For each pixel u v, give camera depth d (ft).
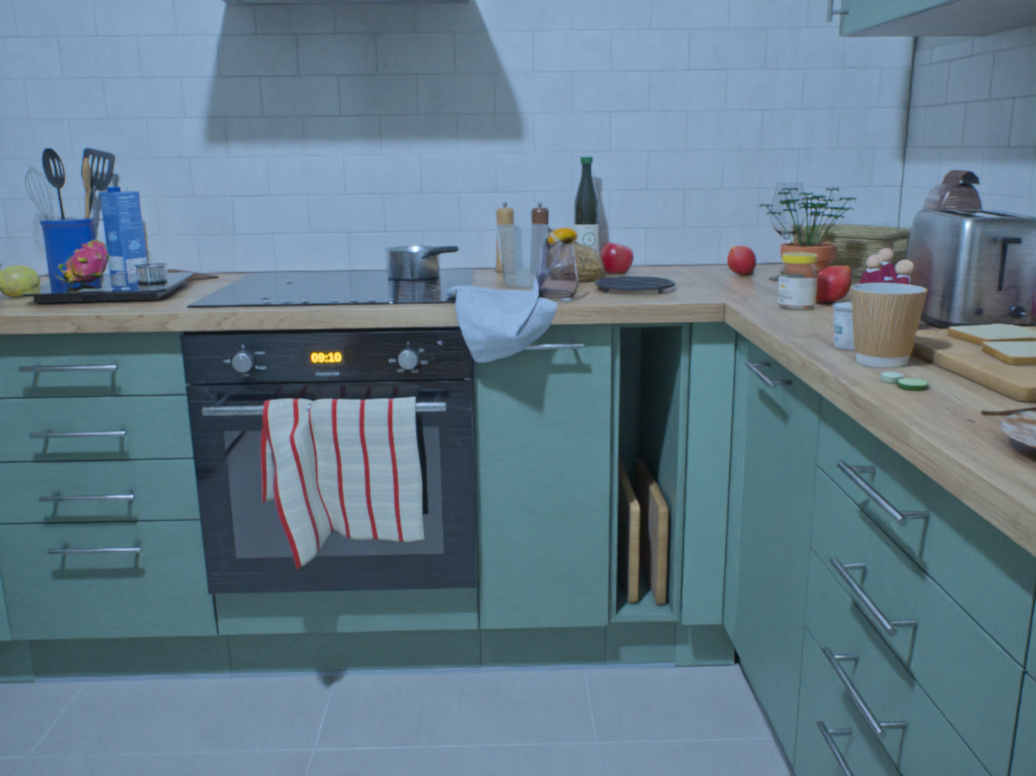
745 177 7.965
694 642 7.229
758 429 5.905
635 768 6.108
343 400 6.121
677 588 6.944
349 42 7.618
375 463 6.203
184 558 6.727
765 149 7.911
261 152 7.828
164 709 6.830
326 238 8.024
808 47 7.703
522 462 6.591
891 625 3.642
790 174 7.966
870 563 4.143
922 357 4.488
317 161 7.856
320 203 7.947
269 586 6.648
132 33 7.565
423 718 6.678
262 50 7.620
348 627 6.897
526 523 6.712
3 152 7.784
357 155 7.853
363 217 7.985
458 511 6.530
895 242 7.522
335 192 7.926
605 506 6.691
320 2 7.419
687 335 6.446
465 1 7.476
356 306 6.258
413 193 7.944
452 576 6.658
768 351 5.218
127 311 6.193
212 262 8.056
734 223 8.064
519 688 7.031
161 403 6.425
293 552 6.108
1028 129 6.095
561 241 7.404
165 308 6.290
